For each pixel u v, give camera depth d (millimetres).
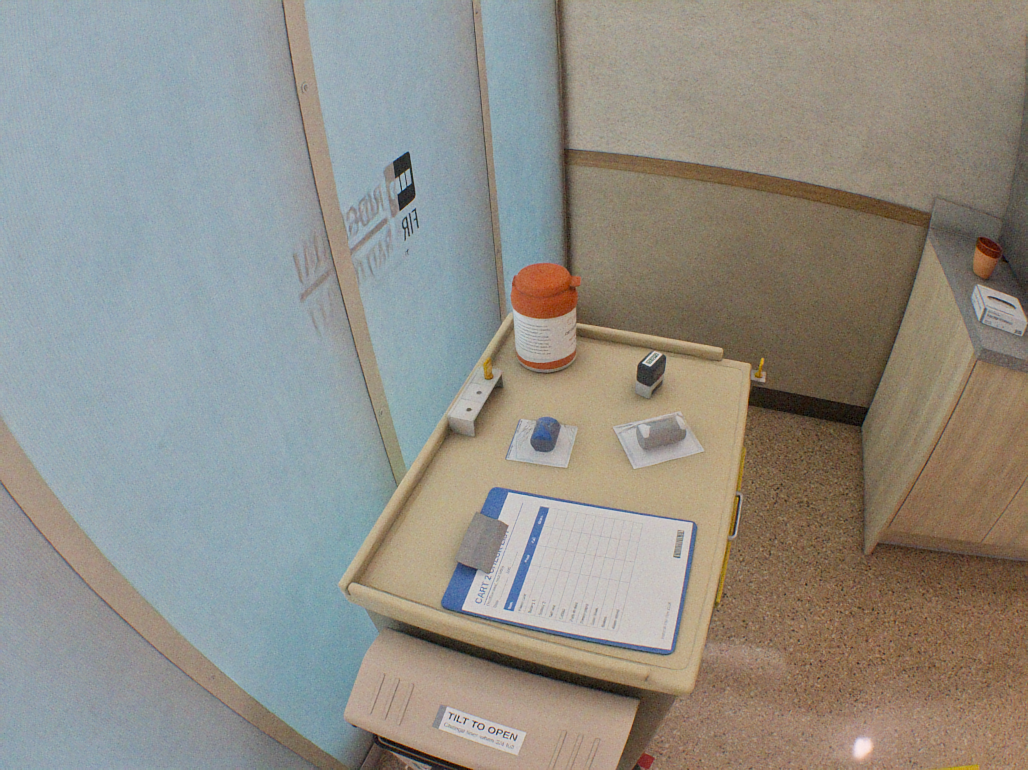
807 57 1390
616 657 728
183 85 535
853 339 1929
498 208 1473
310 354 892
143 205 539
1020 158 1164
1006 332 1124
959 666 1314
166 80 509
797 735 1297
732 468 955
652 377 1056
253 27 597
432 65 1023
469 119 1217
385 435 1159
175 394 645
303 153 767
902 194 1532
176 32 493
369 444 1112
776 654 1507
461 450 1027
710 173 1754
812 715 1334
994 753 1007
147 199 542
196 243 629
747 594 1676
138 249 548
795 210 1725
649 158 1796
